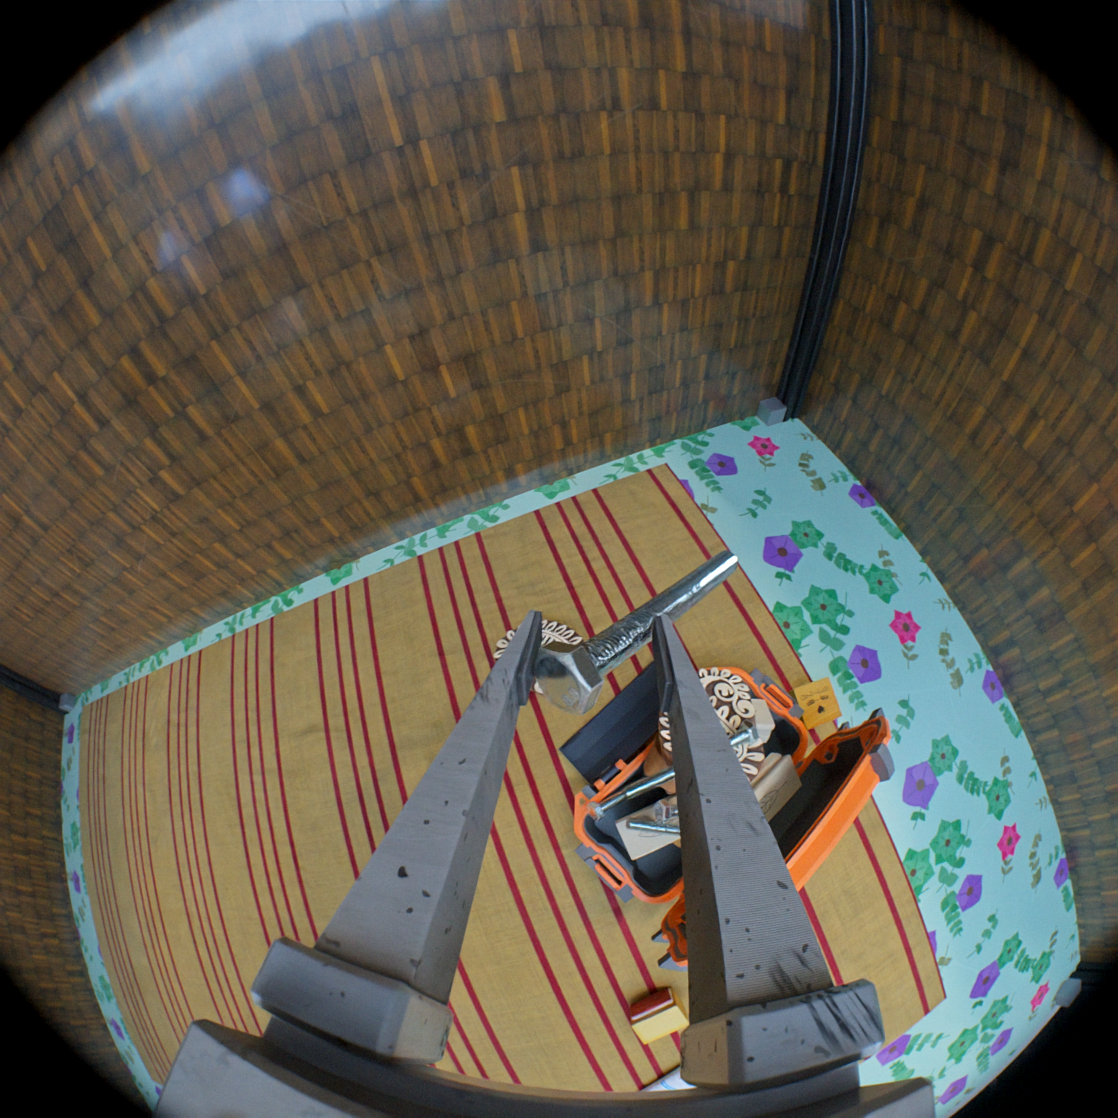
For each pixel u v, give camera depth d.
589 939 0.322
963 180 0.171
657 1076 0.206
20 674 0.395
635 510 0.604
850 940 0.260
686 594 0.146
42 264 0.106
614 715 0.453
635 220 0.352
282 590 0.610
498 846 0.389
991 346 0.262
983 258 0.212
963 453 0.364
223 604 0.573
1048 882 0.174
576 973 0.300
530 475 0.625
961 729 0.355
